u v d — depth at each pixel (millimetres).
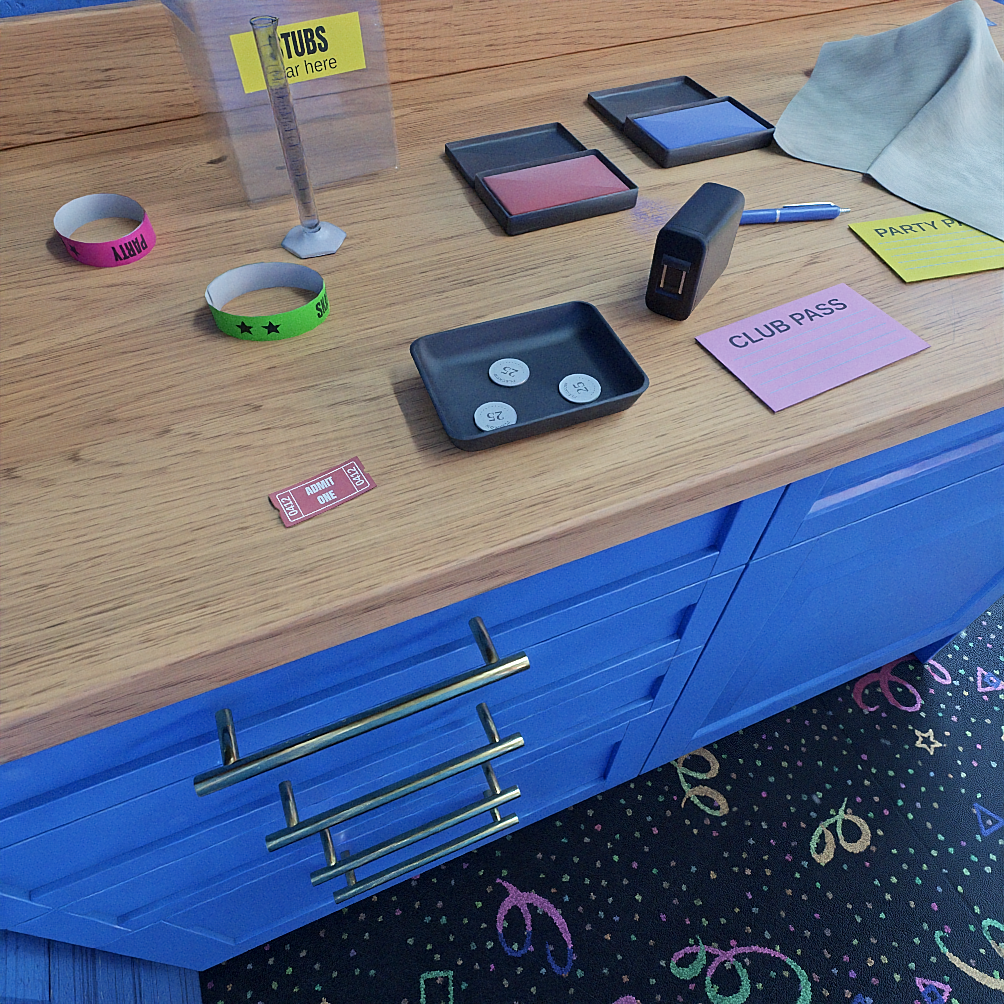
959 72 590
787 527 530
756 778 1151
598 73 698
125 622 316
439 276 482
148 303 464
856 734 1196
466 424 387
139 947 687
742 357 424
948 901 1039
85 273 486
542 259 494
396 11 637
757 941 1009
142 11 567
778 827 1104
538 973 986
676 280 429
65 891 512
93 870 514
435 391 396
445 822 631
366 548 341
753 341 434
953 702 1231
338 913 1032
